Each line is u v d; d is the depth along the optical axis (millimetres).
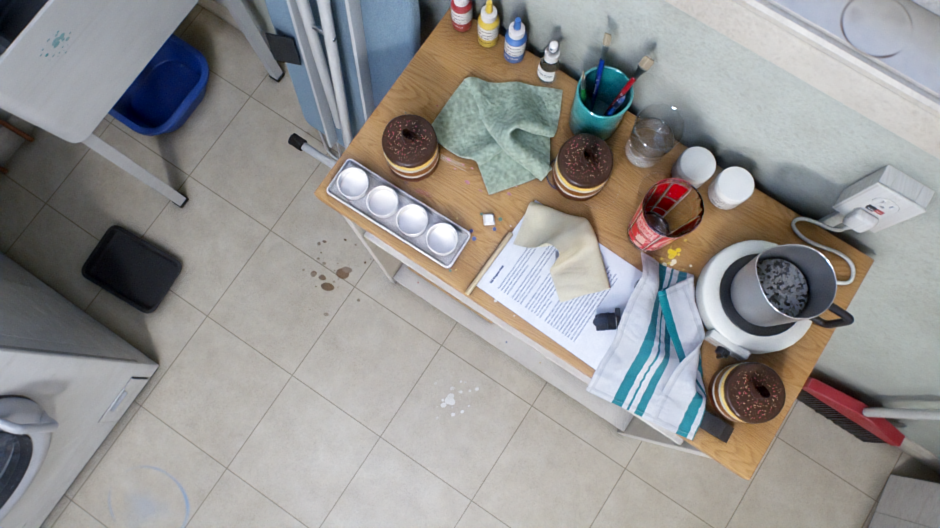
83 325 1800
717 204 1076
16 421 1369
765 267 966
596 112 1115
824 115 876
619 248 1078
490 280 1069
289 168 2053
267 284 1986
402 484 1877
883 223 948
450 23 1154
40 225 2026
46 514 1838
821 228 1081
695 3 813
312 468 1888
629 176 1100
